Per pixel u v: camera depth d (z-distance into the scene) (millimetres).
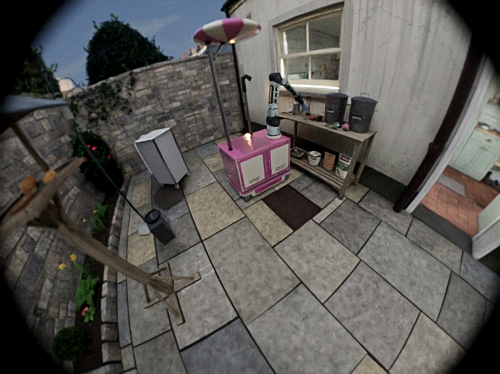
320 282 1015
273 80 1291
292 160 2139
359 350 604
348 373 520
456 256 805
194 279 1106
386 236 1180
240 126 3796
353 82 1271
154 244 1451
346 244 1216
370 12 742
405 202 1227
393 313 706
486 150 1118
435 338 469
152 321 857
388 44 805
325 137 1973
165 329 820
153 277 846
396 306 733
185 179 2379
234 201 1851
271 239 1385
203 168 2572
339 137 1777
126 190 2364
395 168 1303
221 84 2936
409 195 1165
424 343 481
